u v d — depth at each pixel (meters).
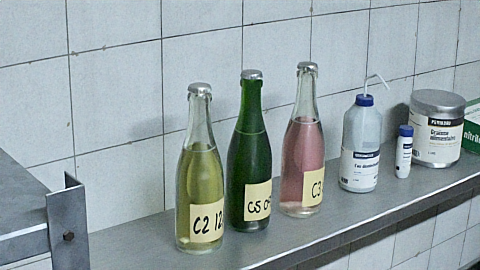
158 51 1.103
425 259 1.719
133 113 1.116
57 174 1.079
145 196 1.181
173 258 1.067
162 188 1.194
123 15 1.050
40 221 0.659
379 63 1.386
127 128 1.119
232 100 1.213
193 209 1.041
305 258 1.104
